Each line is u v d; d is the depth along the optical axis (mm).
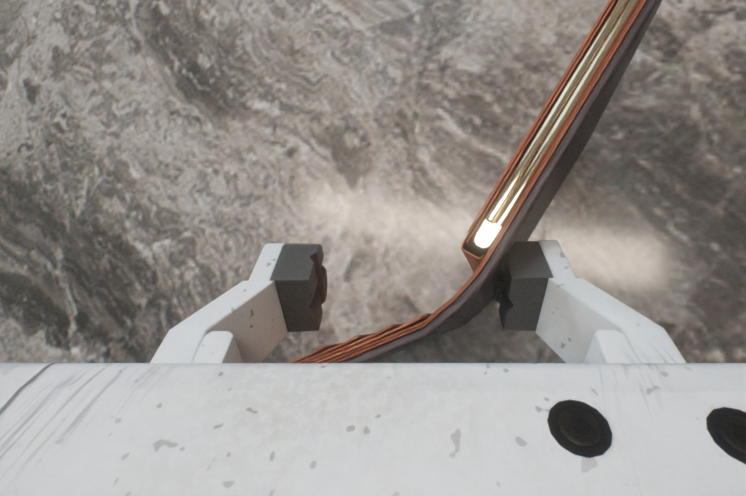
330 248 219
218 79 249
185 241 239
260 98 241
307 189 227
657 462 54
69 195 262
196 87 252
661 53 196
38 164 271
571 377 65
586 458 55
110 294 246
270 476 55
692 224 183
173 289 237
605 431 58
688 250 182
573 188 196
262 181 233
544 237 196
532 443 57
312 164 228
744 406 60
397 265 210
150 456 57
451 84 216
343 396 64
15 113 282
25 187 271
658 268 184
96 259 251
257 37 247
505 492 52
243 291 97
